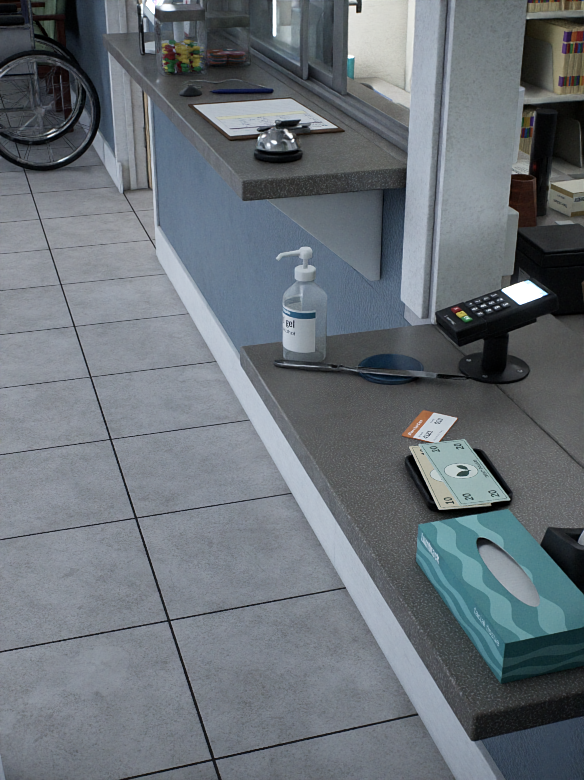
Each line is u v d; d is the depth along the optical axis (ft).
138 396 11.169
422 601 3.924
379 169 6.149
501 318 5.379
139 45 9.354
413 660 7.073
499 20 5.504
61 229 15.957
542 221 8.509
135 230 15.930
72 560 8.618
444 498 4.447
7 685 7.340
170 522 9.105
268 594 8.240
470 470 4.638
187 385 11.399
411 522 4.379
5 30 19.216
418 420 5.142
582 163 14.334
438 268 6.014
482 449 4.909
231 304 11.071
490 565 3.907
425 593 3.966
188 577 8.426
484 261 6.081
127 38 10.188
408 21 13.501
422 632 3.774
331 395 5.381
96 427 10.574
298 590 8.285
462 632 3.771
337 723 7.037
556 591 3.710
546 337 6.024
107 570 8.502
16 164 18.566
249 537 8.914
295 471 9.313
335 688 7.328
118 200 17.256
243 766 6.706
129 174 17.701
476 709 3.436
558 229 6.926
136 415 10.799
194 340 12.428
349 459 4.824
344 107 7.412
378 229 6.735
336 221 6.629
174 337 12.500
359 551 4.325
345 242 6.707
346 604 8.136
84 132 21.271
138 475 9.778
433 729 6.880
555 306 5.442
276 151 6.231
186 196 12.607
